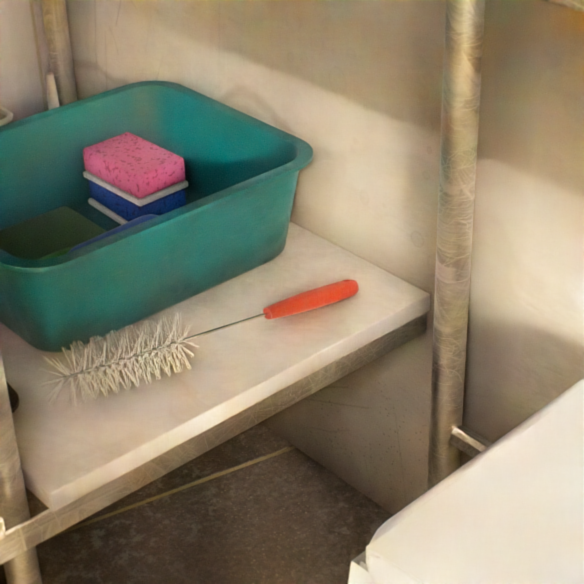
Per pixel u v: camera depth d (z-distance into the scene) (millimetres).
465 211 1122
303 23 1266
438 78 1149
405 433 1391
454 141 1085
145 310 1228
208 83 1432
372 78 1218
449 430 1248
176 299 1251
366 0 1184
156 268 1208
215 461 1561
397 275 1300
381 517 1466
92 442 1076
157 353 1188
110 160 1372
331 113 1285
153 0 1455
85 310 1171
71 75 1609
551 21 1027
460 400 1236
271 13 1299
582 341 1133
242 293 1276
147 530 1457
